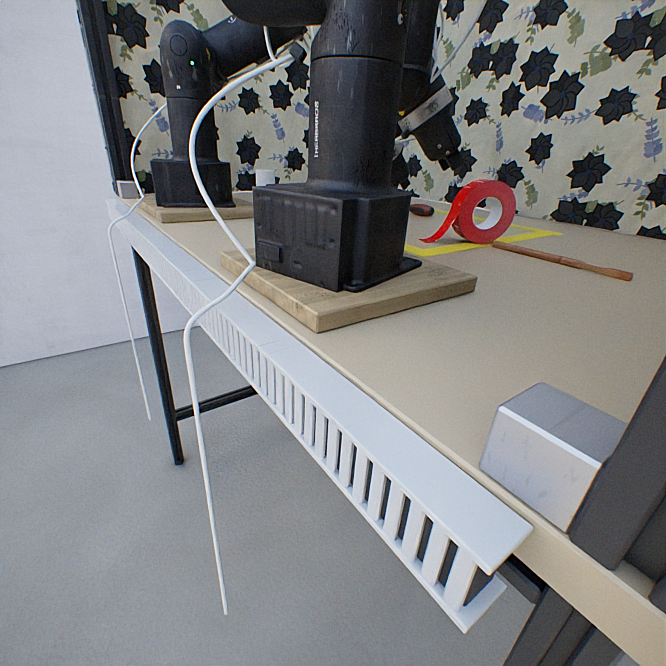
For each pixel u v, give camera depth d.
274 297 0.321
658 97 0.681
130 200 0.821
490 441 0.156
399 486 0.161
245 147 1.053
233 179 1.065
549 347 0.277
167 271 0.463
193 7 0.851
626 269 0.498
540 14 0.796
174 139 0.651
